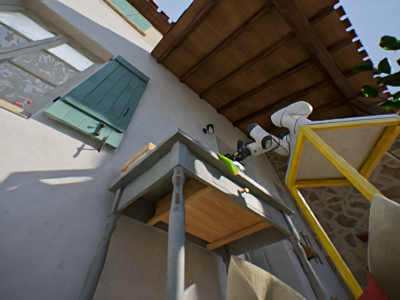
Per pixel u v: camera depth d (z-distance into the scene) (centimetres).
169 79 284.0
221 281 112.6
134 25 330.5
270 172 343.9
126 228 91.7
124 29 289.8
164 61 304.8
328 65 235.0
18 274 62.1
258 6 225.2
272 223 91.1
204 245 108.4
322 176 93.2
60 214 77.5
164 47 286.2
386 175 261.1
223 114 371.5
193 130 221.7
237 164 164.0
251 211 85.0
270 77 292.0
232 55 276.1
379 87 275.2
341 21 223.7
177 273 40.3
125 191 88.9
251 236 112.3
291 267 186.9
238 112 360.0
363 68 42.9
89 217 83.7
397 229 20.3
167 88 252.5
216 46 270.3
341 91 257.6
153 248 95.1
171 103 228.2
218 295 105.8
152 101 195.9
